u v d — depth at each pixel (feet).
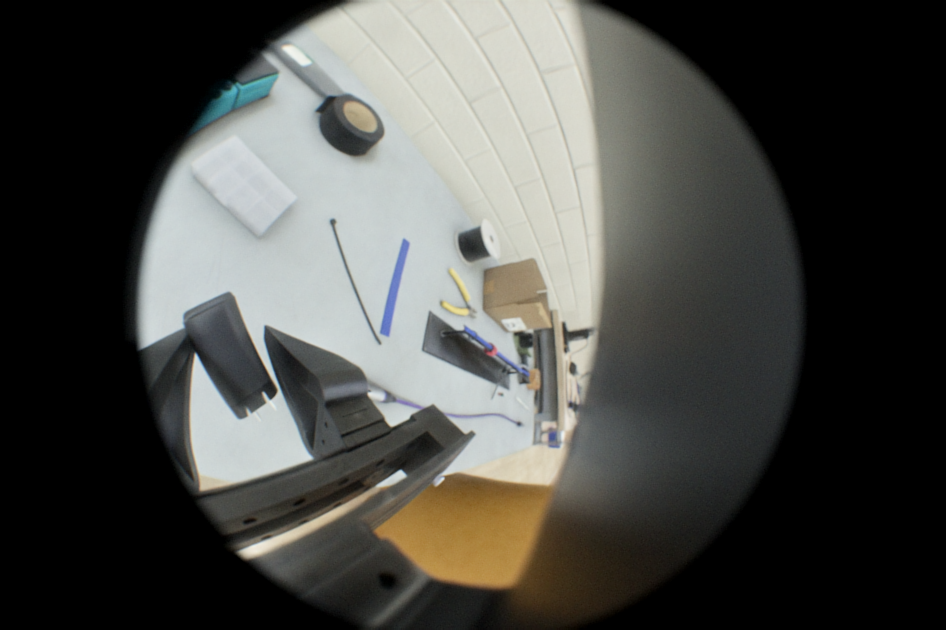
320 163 0.756
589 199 1.989
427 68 0.984
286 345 0.233
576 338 4.225
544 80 1.013
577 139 1.432
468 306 1.914
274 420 0.490
